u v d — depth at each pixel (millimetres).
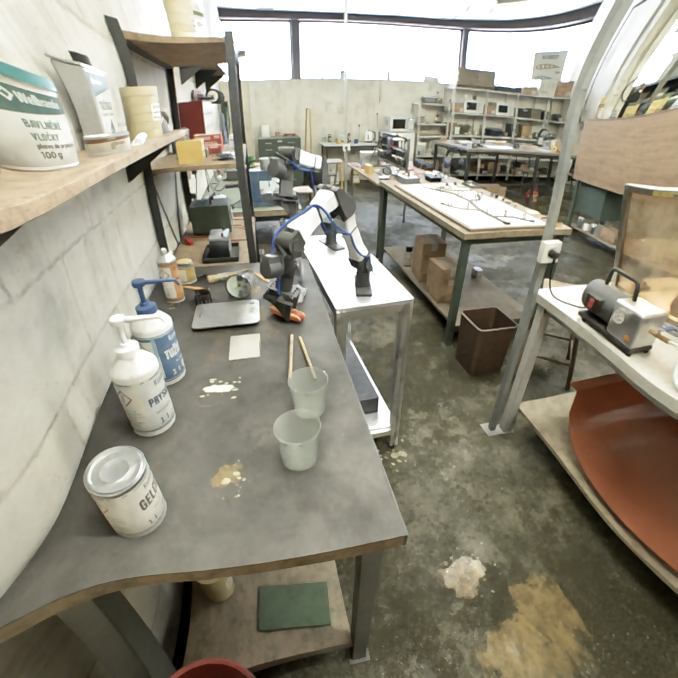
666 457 1529
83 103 853
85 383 868
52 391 712
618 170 3804
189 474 751
